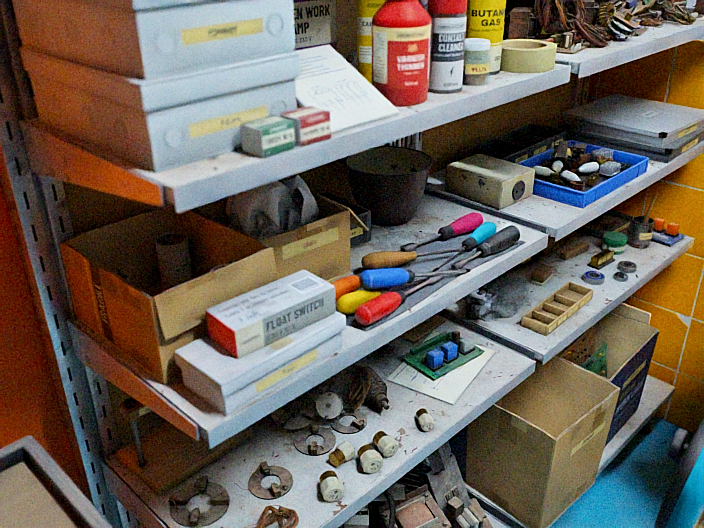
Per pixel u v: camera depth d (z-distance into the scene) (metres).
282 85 0.813
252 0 0.749
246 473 1.176
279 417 1.262
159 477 1.146
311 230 1.098
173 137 0.732
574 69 1.205
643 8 1.544
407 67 0.928
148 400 0.936
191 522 1.069
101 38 0.723
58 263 1.044
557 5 1.292
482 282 1.198
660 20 1.510
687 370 2.189
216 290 0.923
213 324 0.895
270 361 0.882
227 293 0.937
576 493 1.743
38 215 0.989
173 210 1.137
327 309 0.955
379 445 1.199
